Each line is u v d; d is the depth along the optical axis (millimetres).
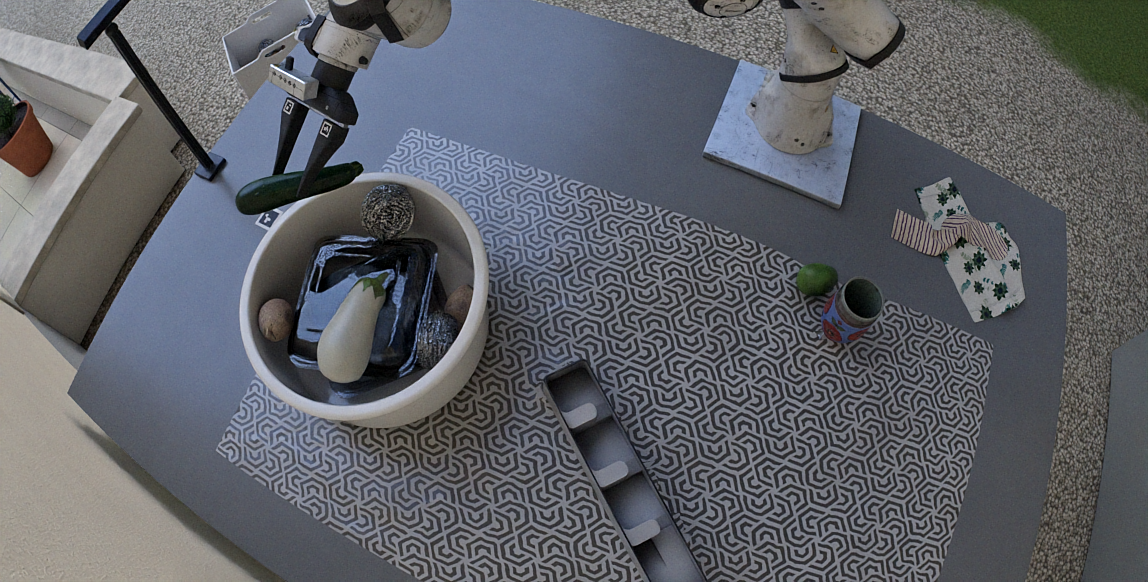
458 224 924
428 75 1258
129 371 984
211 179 1161
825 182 1109
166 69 2644
